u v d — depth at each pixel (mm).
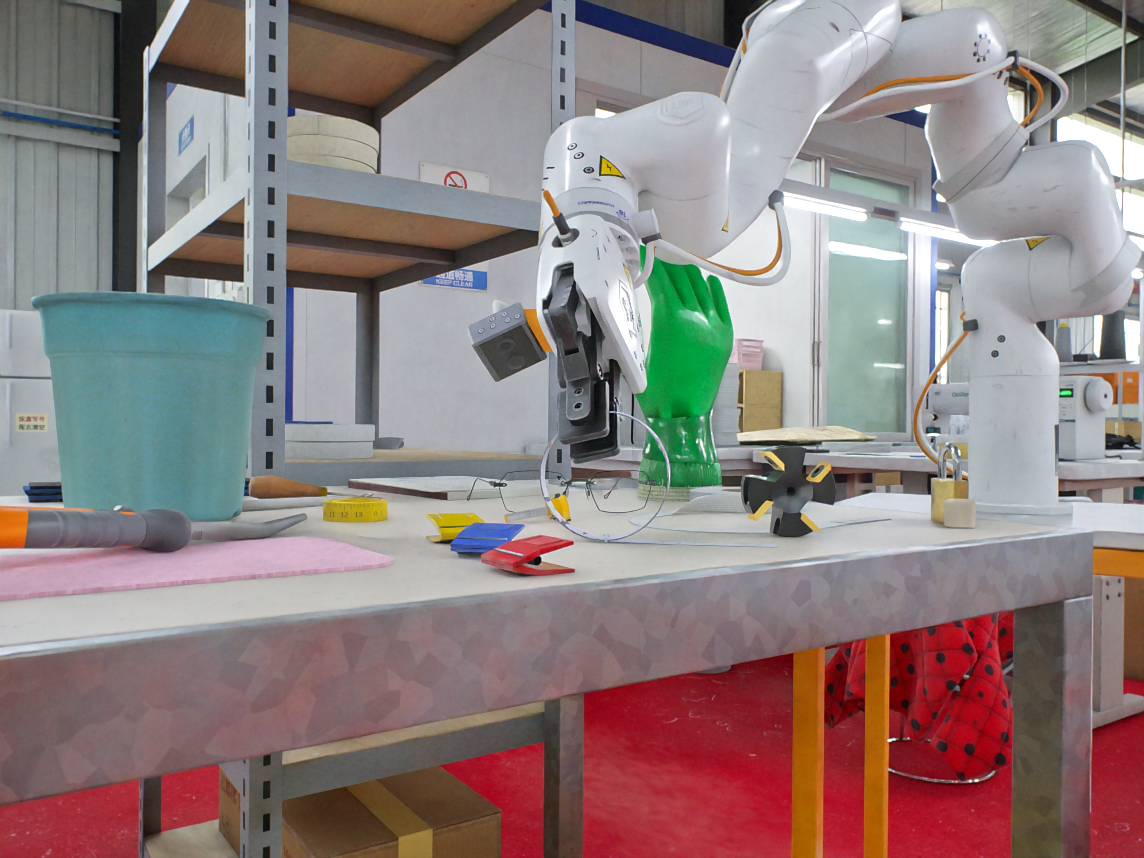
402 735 1164
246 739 333
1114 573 851
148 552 498
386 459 1146
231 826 1607
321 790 1087
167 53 1615
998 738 2046
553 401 1265
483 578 436
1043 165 930
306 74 1707
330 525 655
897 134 5091
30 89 5595
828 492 610
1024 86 11659
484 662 388
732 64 911
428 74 1667
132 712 311
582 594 417
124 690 310
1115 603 2624
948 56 855
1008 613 2230
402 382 3432
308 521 680
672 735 2499
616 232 644
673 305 869
